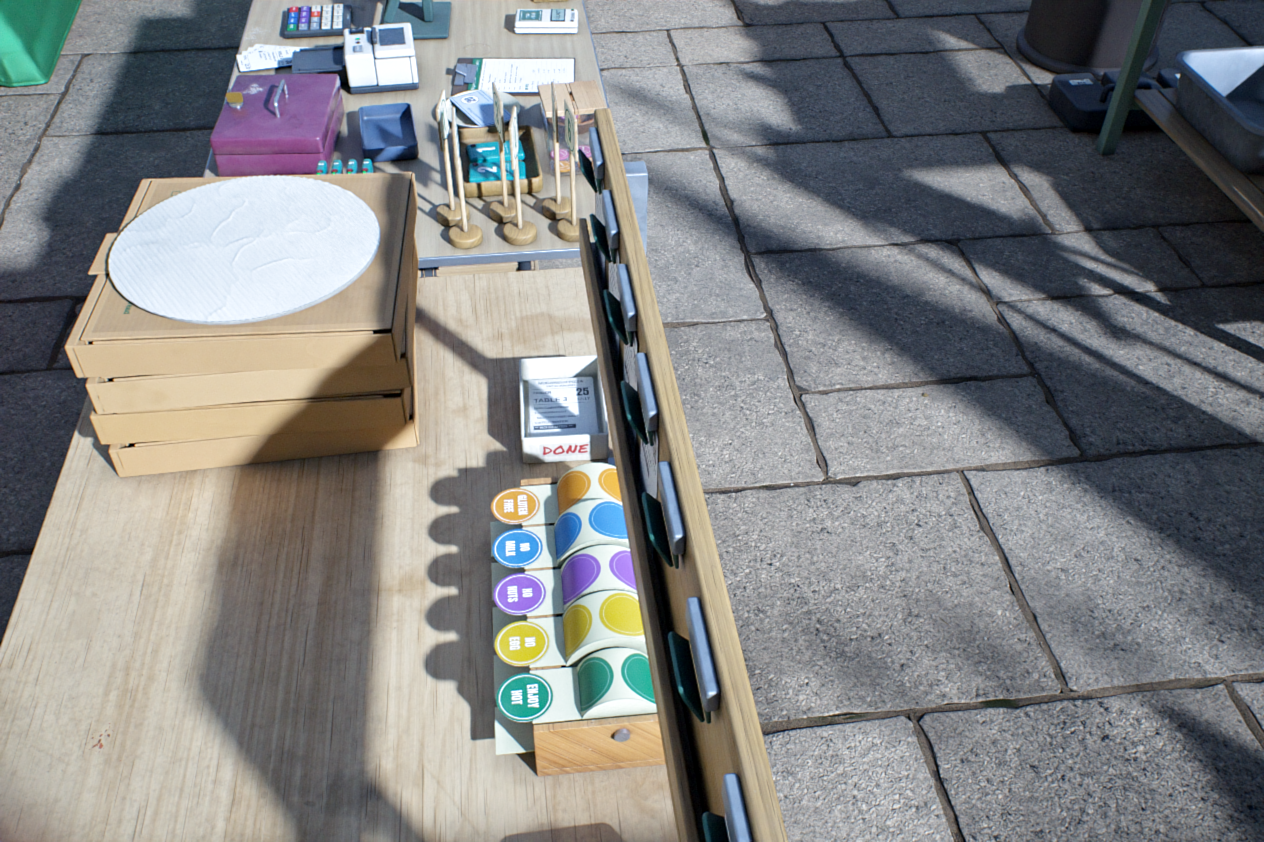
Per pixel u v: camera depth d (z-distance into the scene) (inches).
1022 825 76.60
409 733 41.77
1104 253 126.88
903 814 77.07
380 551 48.22
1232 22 172.30
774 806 21.82
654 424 30.64
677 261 125.22
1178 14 174.45
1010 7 176.34
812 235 129.27
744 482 100.10
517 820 39.29
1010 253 126.78
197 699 42.80
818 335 115.69
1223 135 125.99
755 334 115.66
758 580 91.88
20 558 93.12
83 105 150.34
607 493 45.58
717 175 139.13
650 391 30.99
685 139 145.42
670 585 30.99
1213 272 124.34
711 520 96.68
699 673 24.60
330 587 46.77
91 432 53.52
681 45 165.88
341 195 54.67
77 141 143.37
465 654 44.36
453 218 75.68
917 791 78.33
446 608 46.01
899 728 81.94
